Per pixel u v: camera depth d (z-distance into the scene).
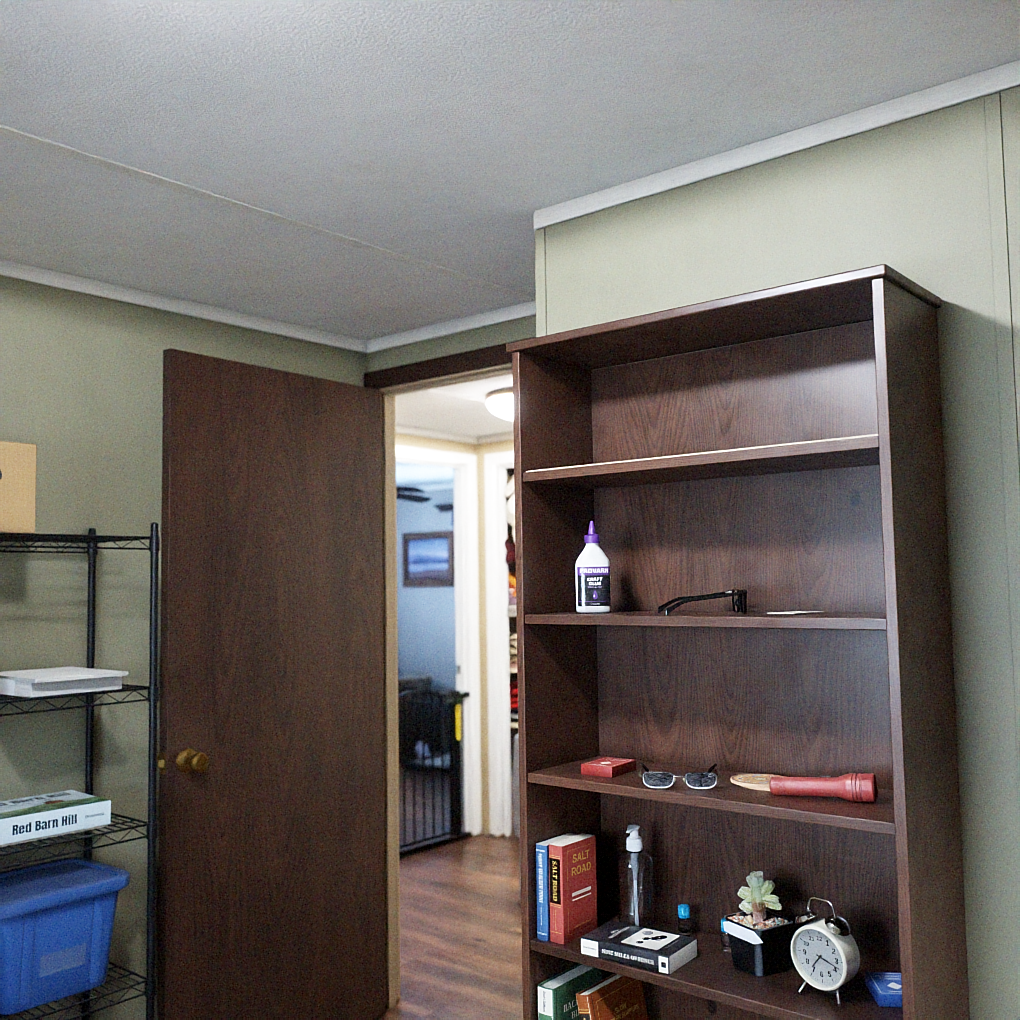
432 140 1.916
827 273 1.847
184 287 2.831
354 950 3.182
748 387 1.925
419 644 8.604
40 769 2.567
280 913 2.962
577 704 2.057
